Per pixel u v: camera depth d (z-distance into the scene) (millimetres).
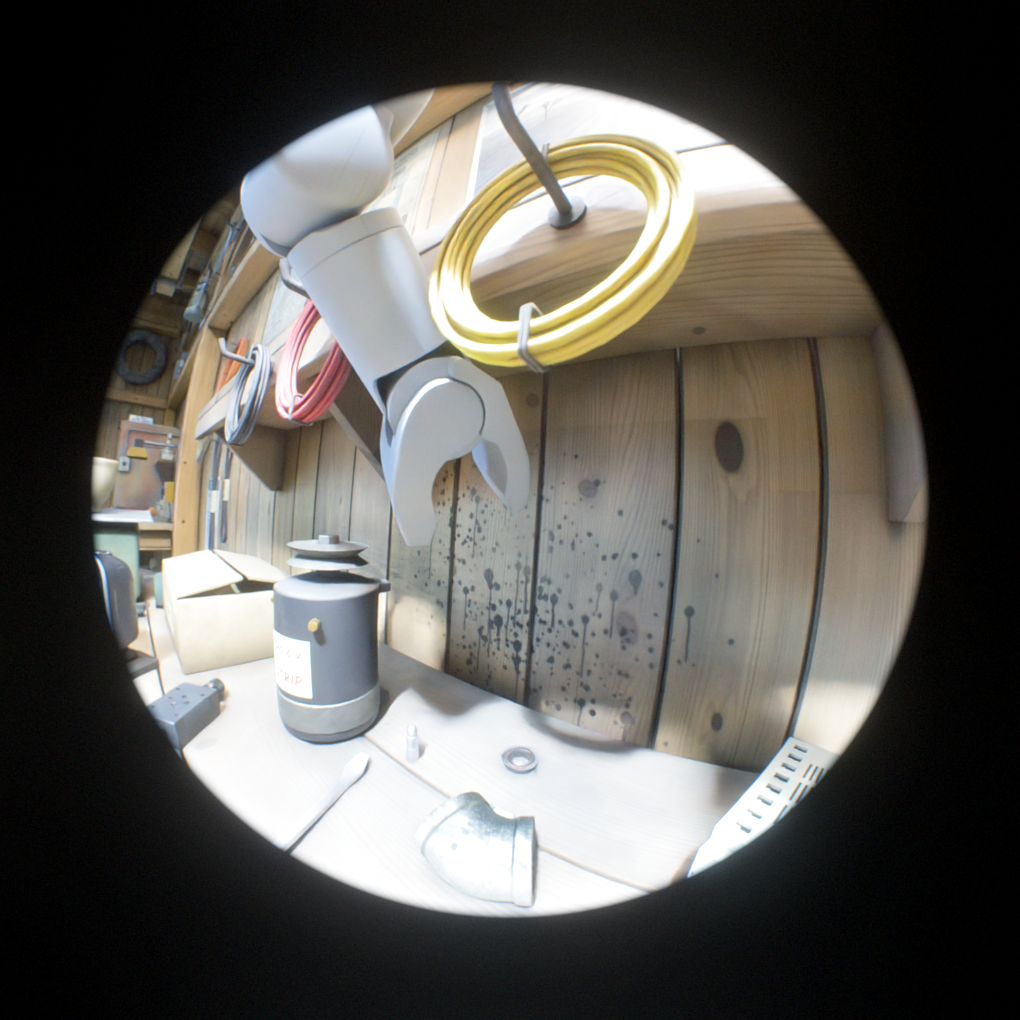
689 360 314
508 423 201
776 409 267
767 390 272
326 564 277
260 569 461
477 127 533
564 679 365
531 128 446
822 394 244
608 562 348
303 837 152
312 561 275
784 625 252
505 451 211
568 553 374
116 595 244
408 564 519
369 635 295
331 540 300
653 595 320
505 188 136
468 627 446
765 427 273
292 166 91
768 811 109
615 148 101
